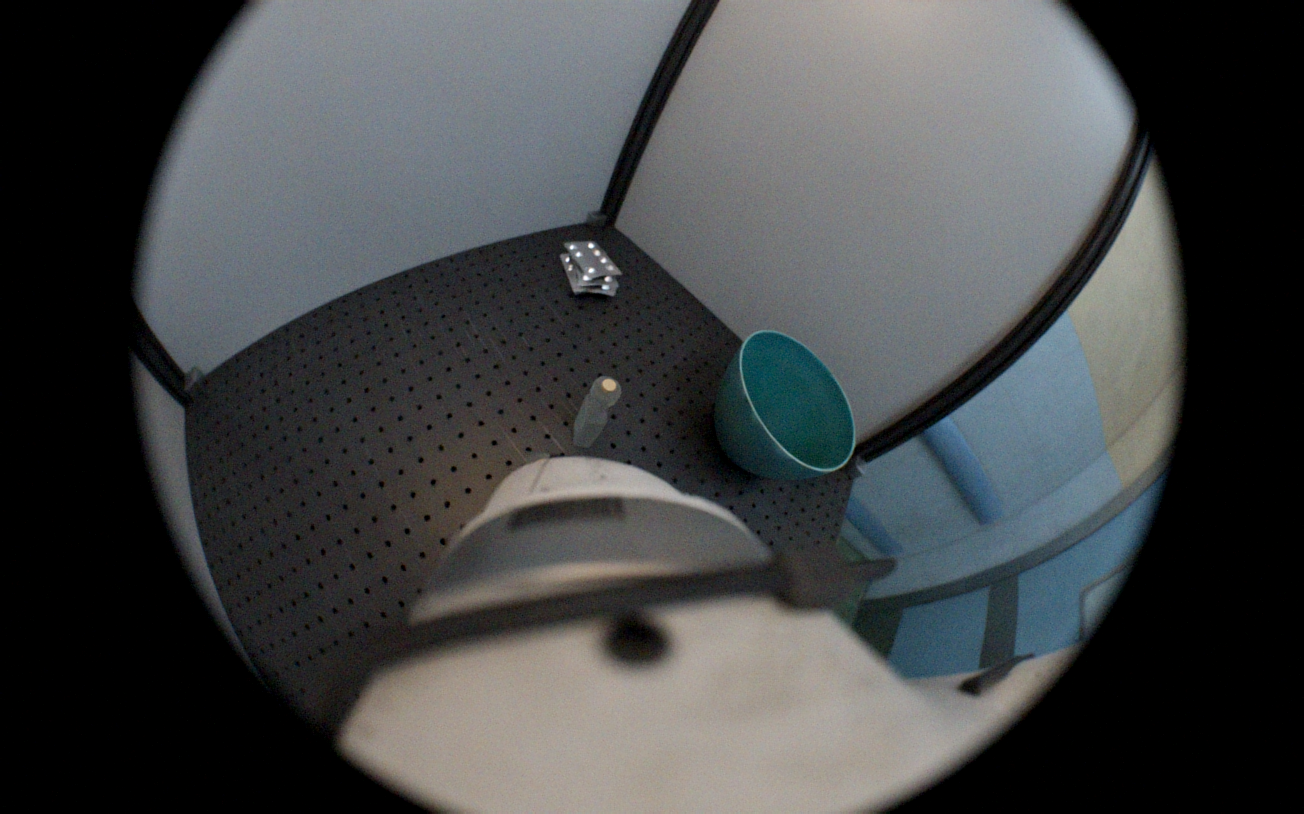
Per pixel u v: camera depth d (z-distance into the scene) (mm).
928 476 904
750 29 277
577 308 413
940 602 584
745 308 494
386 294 286
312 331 201
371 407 207
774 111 329
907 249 297
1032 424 509
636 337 424
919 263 292
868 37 193
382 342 251
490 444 251
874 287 347
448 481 209
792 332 456
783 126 333
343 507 136
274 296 149
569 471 77
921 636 505
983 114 146
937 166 226
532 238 478
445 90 196
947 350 297
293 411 146
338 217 189
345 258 226
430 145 234
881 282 338
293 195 123
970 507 754
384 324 264
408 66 143
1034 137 102
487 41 182
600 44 275
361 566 114
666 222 522
